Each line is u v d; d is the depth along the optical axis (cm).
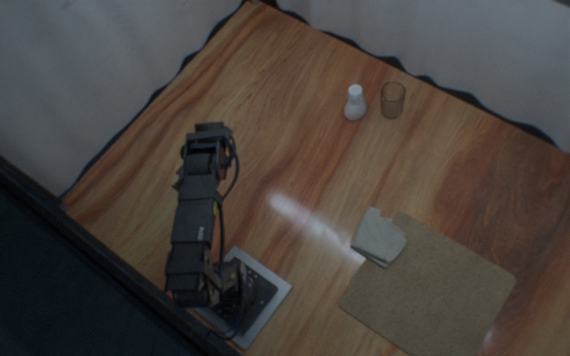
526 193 136.2
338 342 126.5
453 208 137.0
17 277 231.8
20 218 244.3
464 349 121.9
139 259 142.2
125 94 154.1
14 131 128.2
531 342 121.0
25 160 136.4
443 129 147.1
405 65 155.8
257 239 140.3
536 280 126.7
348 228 138.3
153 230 145.3
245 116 157.4
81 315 220.6
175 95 164.0
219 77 164.8
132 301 52.3
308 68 161.9
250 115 157.3
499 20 121.9
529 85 130.5
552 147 140.6
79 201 152.3
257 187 146.8
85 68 137.1
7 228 242.9
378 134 149.0
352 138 149.6
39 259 234.1
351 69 159.6
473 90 148.9
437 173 141.7
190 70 167.4
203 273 91.5
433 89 153.0
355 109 146.5
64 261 232.1
